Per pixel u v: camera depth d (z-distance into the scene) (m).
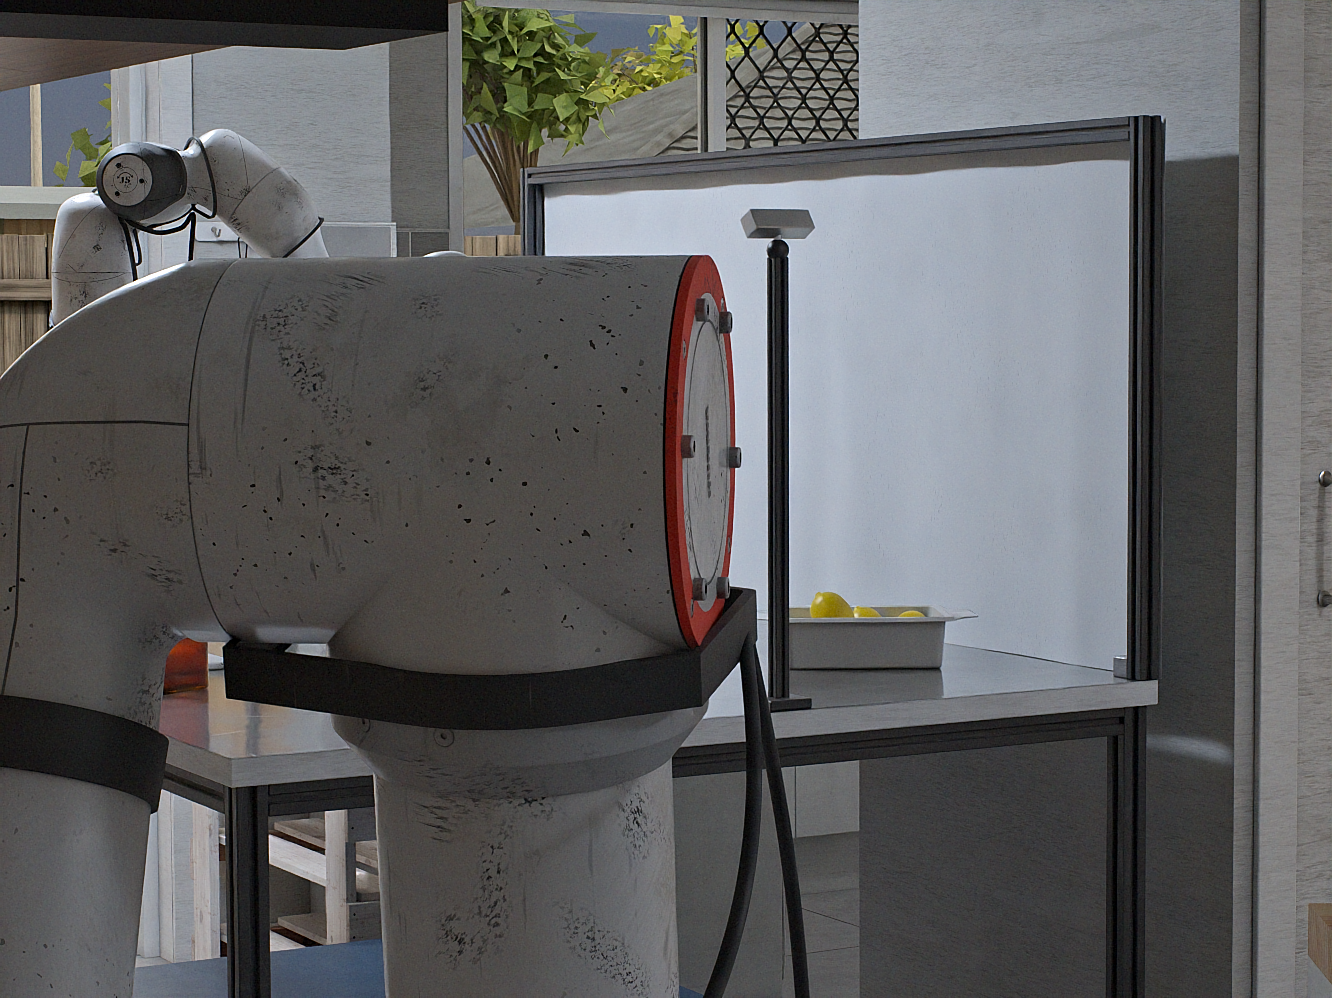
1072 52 4.174
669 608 0.852
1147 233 3.878
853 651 4.047
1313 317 3.968
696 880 5.739
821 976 6.052
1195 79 3.952
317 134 6.253
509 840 0.877
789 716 3.651
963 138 4.215
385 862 0.906
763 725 0.942
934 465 4.366
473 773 0.863
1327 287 3.977
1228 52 3.894
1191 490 3.992
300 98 6.229
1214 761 3.973
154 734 0.883
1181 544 4.014
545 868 0.880
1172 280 4.009
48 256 10.304
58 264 4.073
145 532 0.861
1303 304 3.958
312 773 3.345
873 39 4.593
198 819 6.005
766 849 5.815
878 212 4.468
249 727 3.534
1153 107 4.028
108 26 0.251
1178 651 4.028
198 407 0.854
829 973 6.078
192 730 3.511
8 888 0.845
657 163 4.975
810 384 4.653
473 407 0.841
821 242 4.614
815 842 6.885
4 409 0.880
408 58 6.872
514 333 0.848
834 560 4.612
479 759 0.860
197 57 6.111
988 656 4.190
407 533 0.848
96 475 0.861
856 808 6.877
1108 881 3.961
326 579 0.861
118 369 0.863
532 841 0.877
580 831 0.880
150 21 0.247
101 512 0.863
